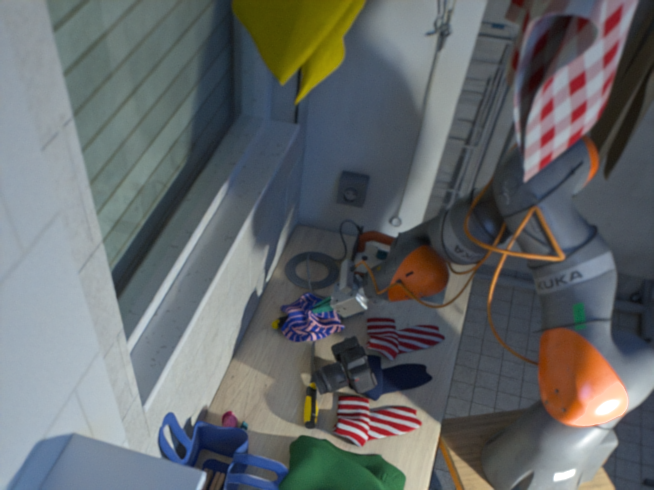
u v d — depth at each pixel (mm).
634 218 2764
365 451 1503
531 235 1105
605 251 1100
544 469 1366
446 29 1427
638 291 3003
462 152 2786
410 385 1605
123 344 964
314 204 1936
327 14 862
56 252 605
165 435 1308
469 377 2786
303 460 1362
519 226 1086
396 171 1755
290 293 1814
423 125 1626
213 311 1384
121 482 711
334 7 852
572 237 1083
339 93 1633
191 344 1298
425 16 1425
